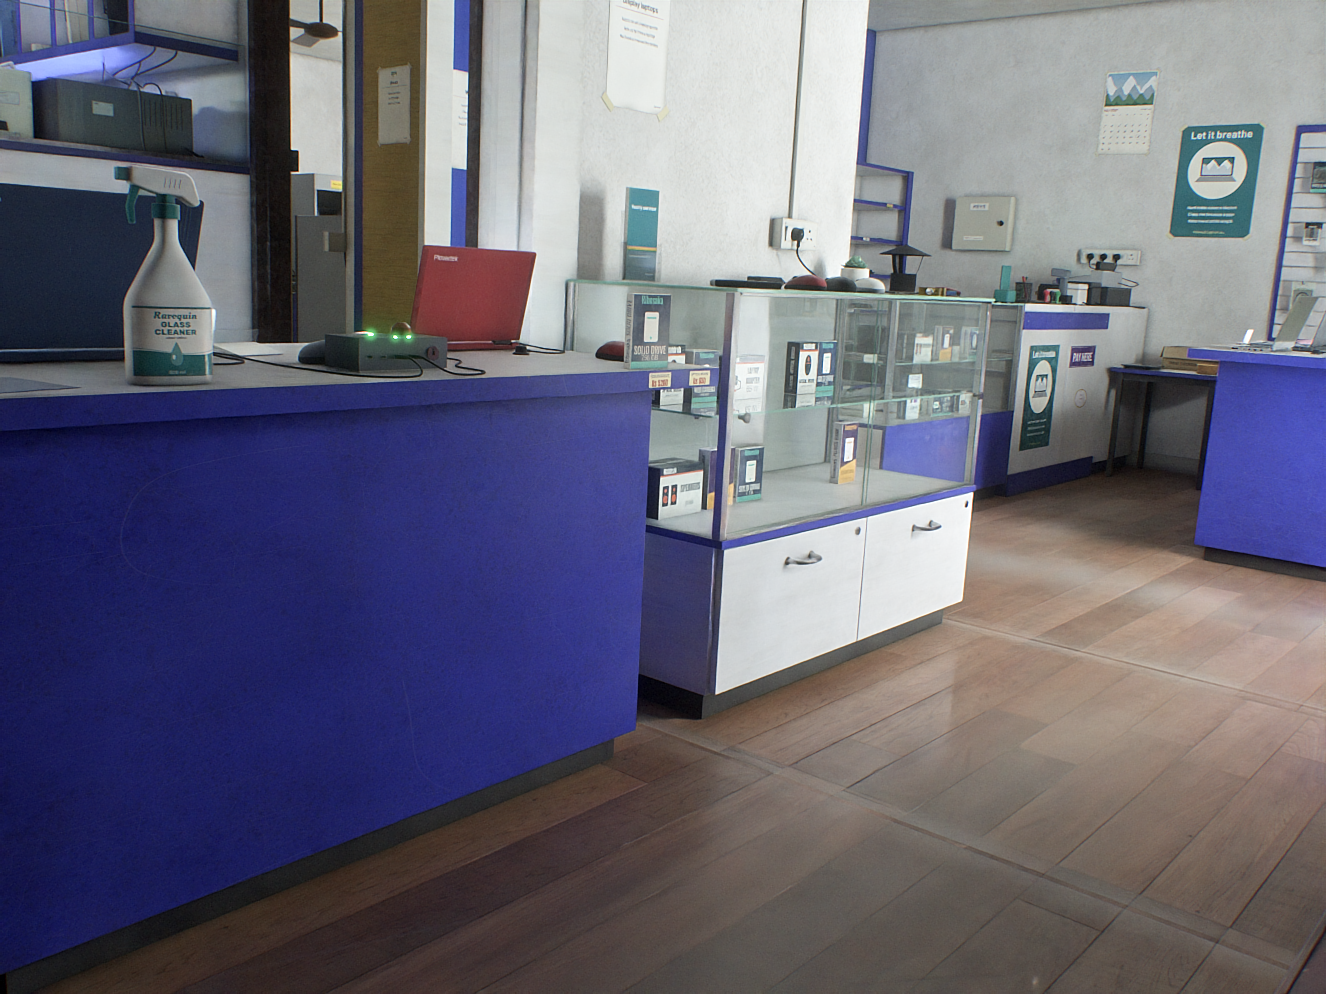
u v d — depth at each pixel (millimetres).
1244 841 2168
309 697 1780
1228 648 3374
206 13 3229
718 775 2341
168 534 1568
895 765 2433
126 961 1635
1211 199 6504
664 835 2079
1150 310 6780
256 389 1533
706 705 2640
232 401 1510
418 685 1939
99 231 1685
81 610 1496
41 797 1495
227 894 1760
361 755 1872
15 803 1471
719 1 2979
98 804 1553
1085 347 6151
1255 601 3925
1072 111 6946
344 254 5140
